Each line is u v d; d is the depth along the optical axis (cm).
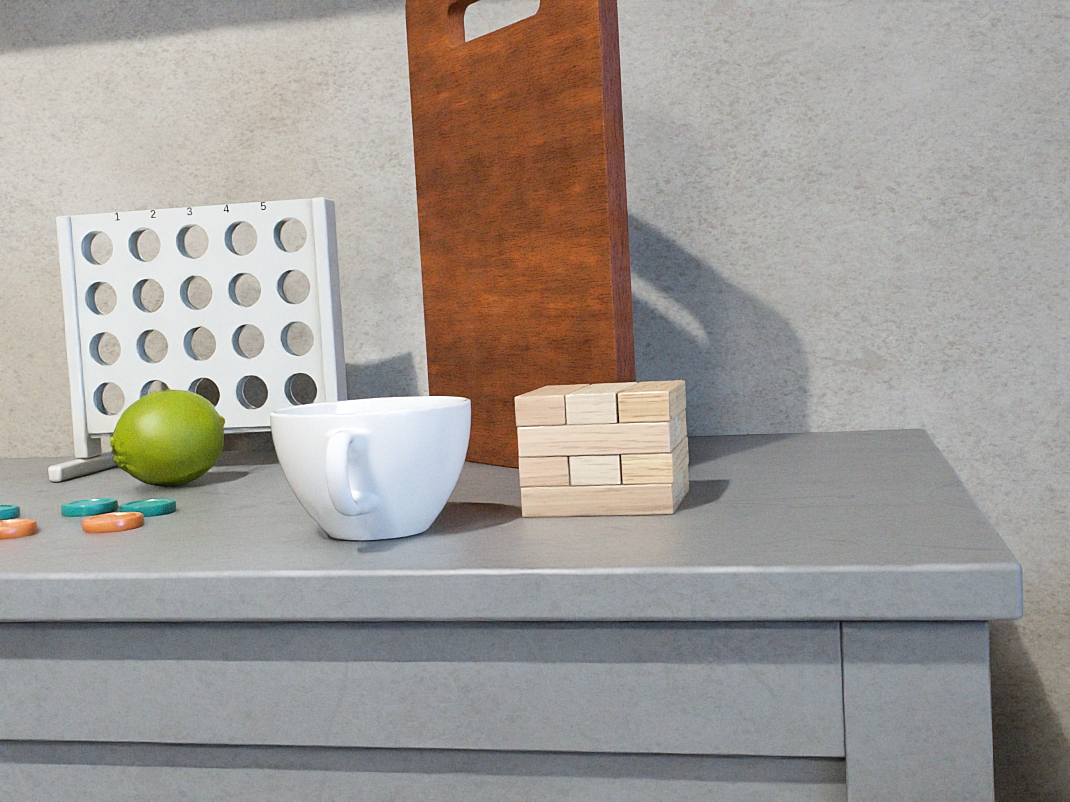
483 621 54.3
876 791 51.4
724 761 53.4
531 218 80.4
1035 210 92.6
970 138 93.2
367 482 58.7
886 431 94.3
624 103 98.3
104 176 107.9
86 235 95.4
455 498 72.9
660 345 99.1
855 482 70.6
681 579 51.1
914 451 82.2
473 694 54.7
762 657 51.9
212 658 57.1
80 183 108.4
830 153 95.4
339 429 58.0
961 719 50.4
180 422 83.1
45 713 59.1
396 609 53.8
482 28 100.2
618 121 73.9
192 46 105.4
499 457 86.1
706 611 51.0
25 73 108.7
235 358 92.7
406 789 56.5
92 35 107.2
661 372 99.3
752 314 97.5
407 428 58.5
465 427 61.4
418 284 102.9
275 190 104.8
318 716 56.3
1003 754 96.1
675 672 52.7
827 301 96.2
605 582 51.8
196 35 105.2
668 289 98.7
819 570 50.0
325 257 90.5
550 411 64.3
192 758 58.6
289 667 56.4
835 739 51.6
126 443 82.7
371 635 55.4
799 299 96.7
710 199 97.5
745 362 97.9
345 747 56.9
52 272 109.6
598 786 54.6
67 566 58.6
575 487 64.3
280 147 104.4
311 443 58.7
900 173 94.4
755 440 93.2
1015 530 94.7
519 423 64.7
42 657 58.9
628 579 51.6
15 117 109.3
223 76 105.0
